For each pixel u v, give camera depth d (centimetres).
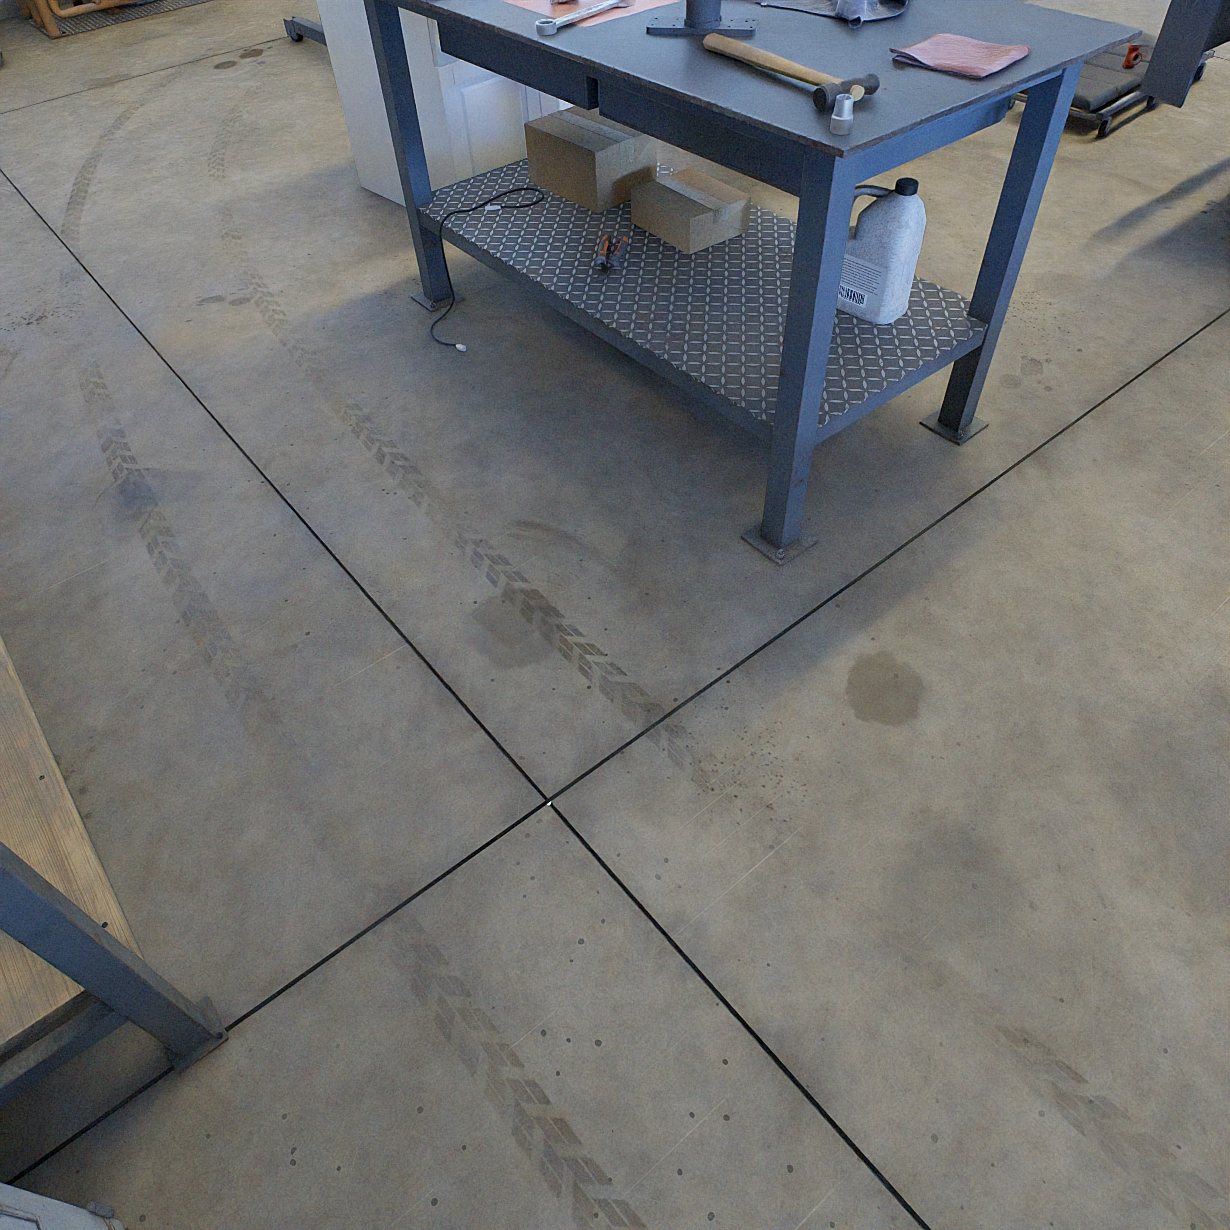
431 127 276.3
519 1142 117.9
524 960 134.3
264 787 156.5
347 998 131.5
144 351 256.0
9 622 185.8
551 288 209.8
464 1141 118.3
